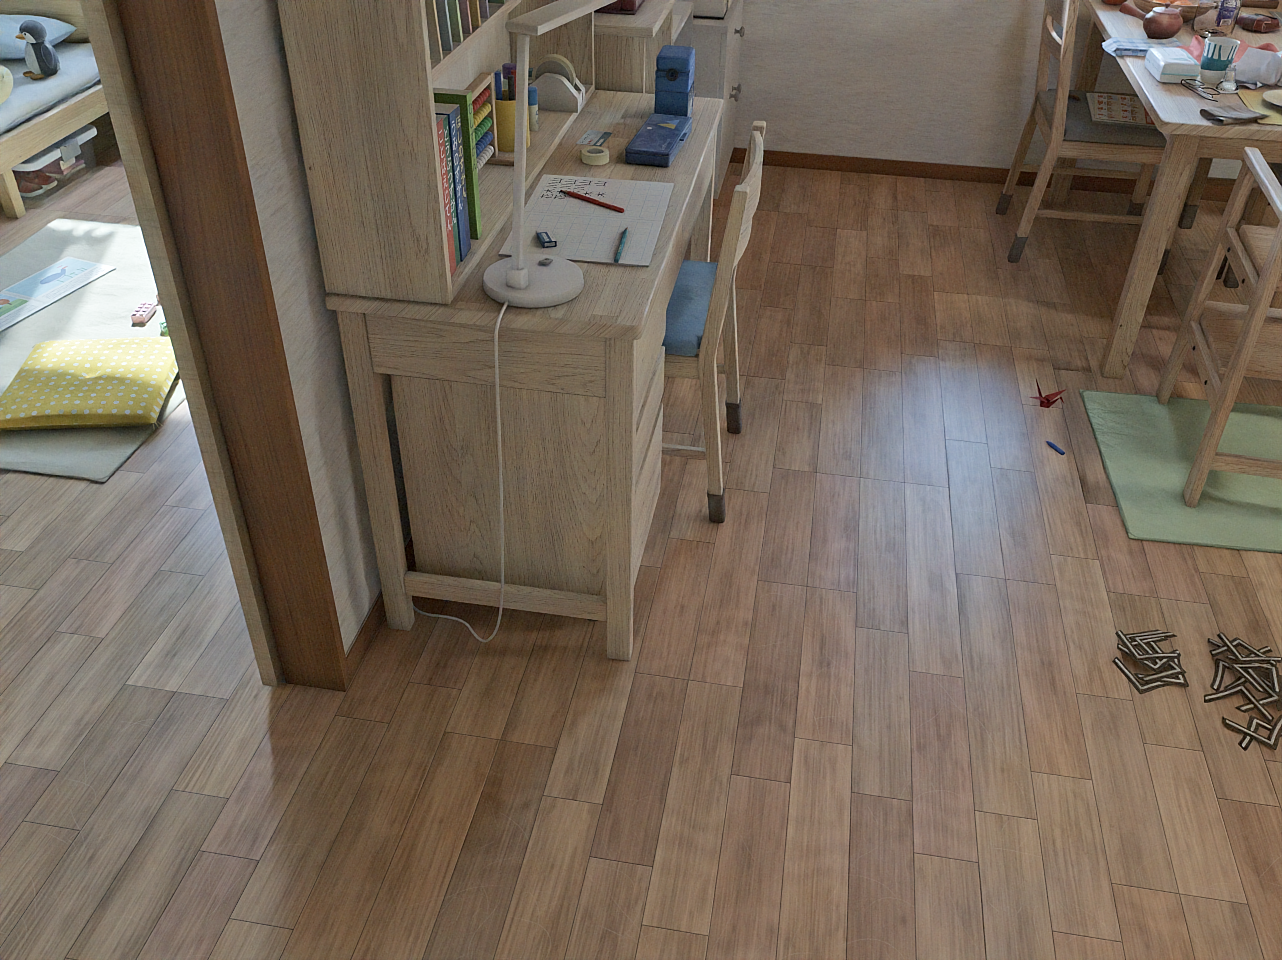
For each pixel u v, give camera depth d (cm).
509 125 223.4
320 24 154.3
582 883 178.4
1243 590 238.0
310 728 203.1
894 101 411.5
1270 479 270.0
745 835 186.2
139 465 267.3
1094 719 208.1
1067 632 226.7
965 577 239.8
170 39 140.8
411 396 198.1
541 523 210.3
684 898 176.6
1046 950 170.5
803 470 270.5
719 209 397.9
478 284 183.2
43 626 222.9
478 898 175.9
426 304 177.3
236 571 192.9
